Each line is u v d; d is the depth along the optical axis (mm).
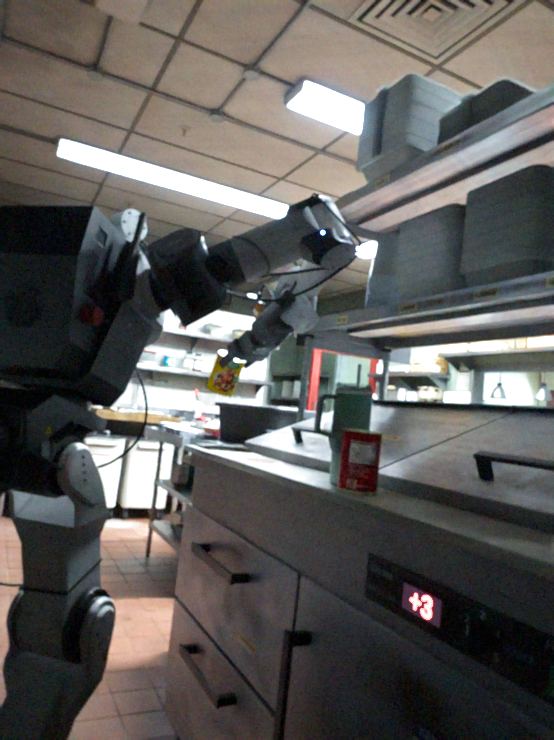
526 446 1118
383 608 887
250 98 3470
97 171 4875
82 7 2819
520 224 1195
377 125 1618
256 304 1425
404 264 1522
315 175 4467
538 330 1546
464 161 1494
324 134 3810
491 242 1262
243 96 3457
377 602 897
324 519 1060
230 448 1678
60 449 1009
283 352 9499
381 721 848
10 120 4107
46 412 956
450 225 1391
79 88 3573
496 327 1669
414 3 2525
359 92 3282
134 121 3914
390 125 1580
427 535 772
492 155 1446
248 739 1210
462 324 1582
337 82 3208
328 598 1014
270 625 1191
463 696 719
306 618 1070
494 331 1684
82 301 970
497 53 2819
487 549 679
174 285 1040
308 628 1059
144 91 3517
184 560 1723
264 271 1092
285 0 2618
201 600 1556
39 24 2987
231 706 1304
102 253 1013
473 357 5999
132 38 3019
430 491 1034
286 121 3695
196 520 1676
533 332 1560
